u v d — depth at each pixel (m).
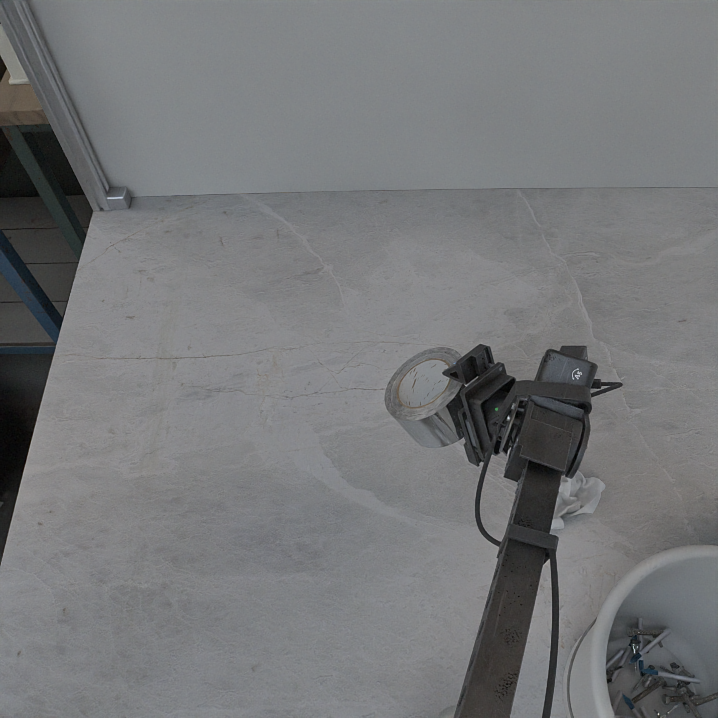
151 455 1.091
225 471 1.075
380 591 0.971
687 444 1.089
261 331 1.220
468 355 0.773
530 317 1.230
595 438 1.098
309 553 1.002
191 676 0.911
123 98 1.190
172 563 0.996
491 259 1.305
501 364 0.769
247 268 1.300
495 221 1.359
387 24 1.076
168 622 0.950
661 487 1.050
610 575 0.978
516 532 0.525
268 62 1.134
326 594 0.970
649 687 0.881
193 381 1.165
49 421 1.126
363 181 1.385
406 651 0.926
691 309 1.236
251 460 1.085
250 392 1.152
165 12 1.047
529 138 1.290
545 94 1.199
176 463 1.083
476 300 1.252
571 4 1.046
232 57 1.123
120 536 1.018
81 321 1.237
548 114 1.239
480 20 1.071
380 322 1.227
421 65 1.145
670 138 1.289
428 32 1.089
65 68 1.130
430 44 1.109
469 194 1.401
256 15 1.057
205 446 1.099
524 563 0.506
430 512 1.034
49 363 2.029
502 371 0.774
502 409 0.700
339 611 0.957
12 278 1.586
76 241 1.681
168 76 1.152
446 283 1.274
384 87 1.183
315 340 1.208
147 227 1.362
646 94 1.198
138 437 1.108
